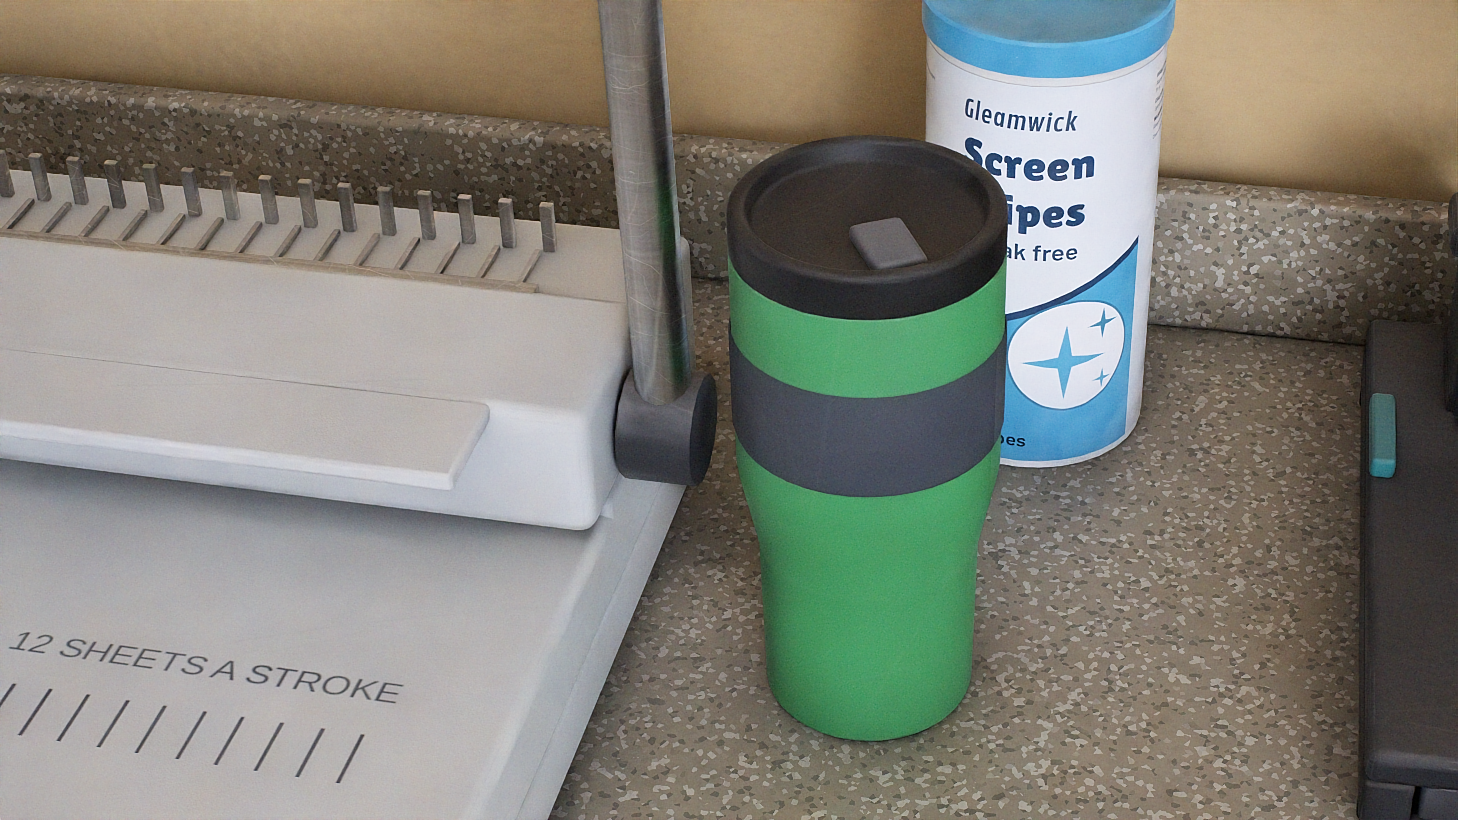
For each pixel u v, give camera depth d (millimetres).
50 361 784
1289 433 918
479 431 749
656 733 801
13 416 760
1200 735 792
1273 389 941
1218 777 776
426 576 771
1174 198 943
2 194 889
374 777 700
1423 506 830
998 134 831
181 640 750
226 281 818
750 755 791
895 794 775
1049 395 887
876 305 687
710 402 793
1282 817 762
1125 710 802
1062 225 846
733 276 715
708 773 785
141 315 803
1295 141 951
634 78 700
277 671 737
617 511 799
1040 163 832
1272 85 940
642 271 742
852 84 981
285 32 1029
